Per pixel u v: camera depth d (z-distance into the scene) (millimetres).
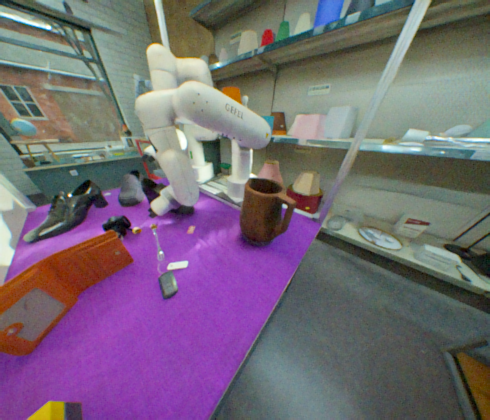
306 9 1174
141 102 308
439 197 1133
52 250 376
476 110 891
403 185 1236
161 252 373
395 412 570
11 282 195
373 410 573
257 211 331
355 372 661
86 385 183
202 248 390
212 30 1714
